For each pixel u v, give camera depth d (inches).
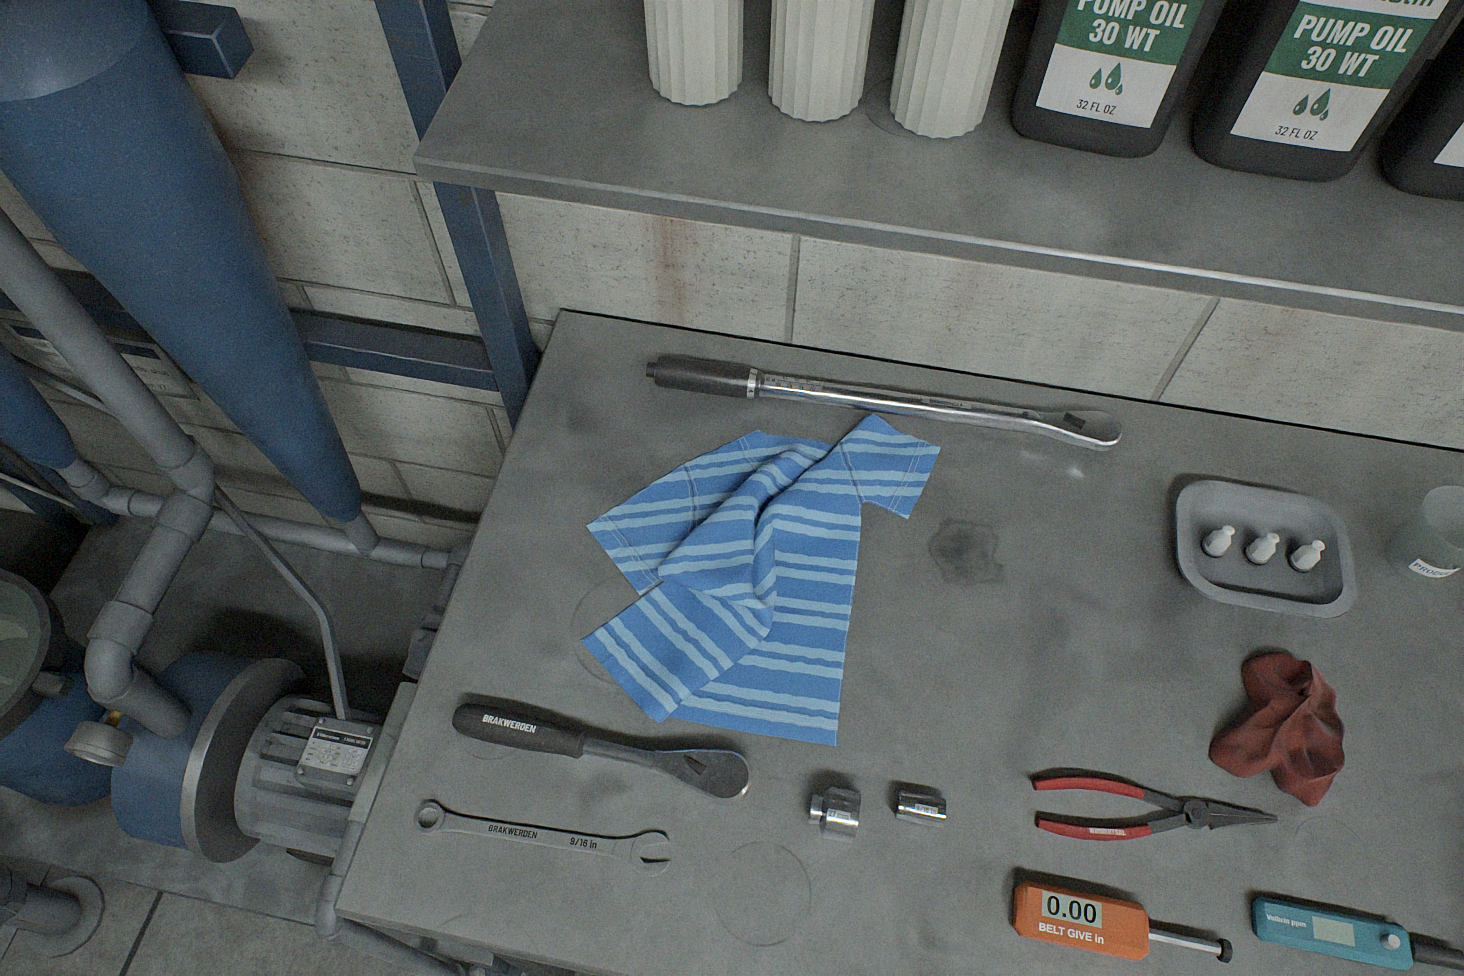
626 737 34.20
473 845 32.34
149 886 59.03
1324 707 34.09
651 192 25.73
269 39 36.46
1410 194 25.65
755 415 41.24
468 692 35.03
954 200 25.53
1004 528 38.46
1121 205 25.43
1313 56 22.90
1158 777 33.49
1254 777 33.49
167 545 48.76
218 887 58.99
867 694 35.00
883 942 30.85
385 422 58.34
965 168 26.15
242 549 70.73
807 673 35.24
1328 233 24.92
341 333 46.56
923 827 32.64
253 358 37.44
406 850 32.26
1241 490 38.21
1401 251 24.60
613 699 34.90
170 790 51.56
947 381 42.16
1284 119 24.34
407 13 30.09
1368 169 26.13
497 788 33.30
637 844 32.11
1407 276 24.17
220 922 63.07
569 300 45.57
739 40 26.67
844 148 26.55
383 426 58.79
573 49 28.74
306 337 46.43
